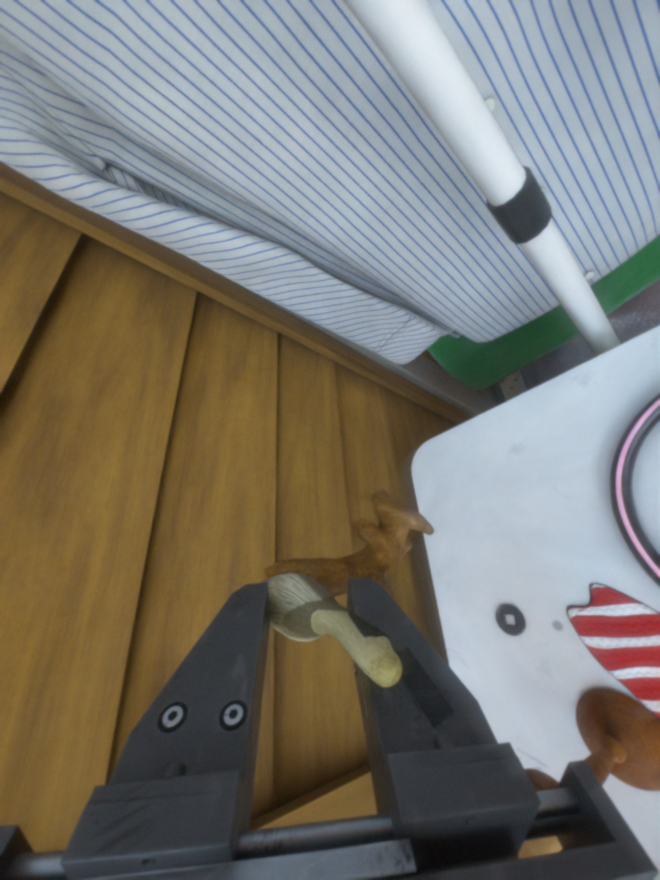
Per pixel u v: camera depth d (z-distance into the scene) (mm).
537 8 202
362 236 305
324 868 68
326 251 340
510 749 84
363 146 255
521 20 205
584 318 317
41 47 190
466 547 363
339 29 201
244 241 305
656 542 247
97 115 241
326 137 247
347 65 214
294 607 141
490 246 333
